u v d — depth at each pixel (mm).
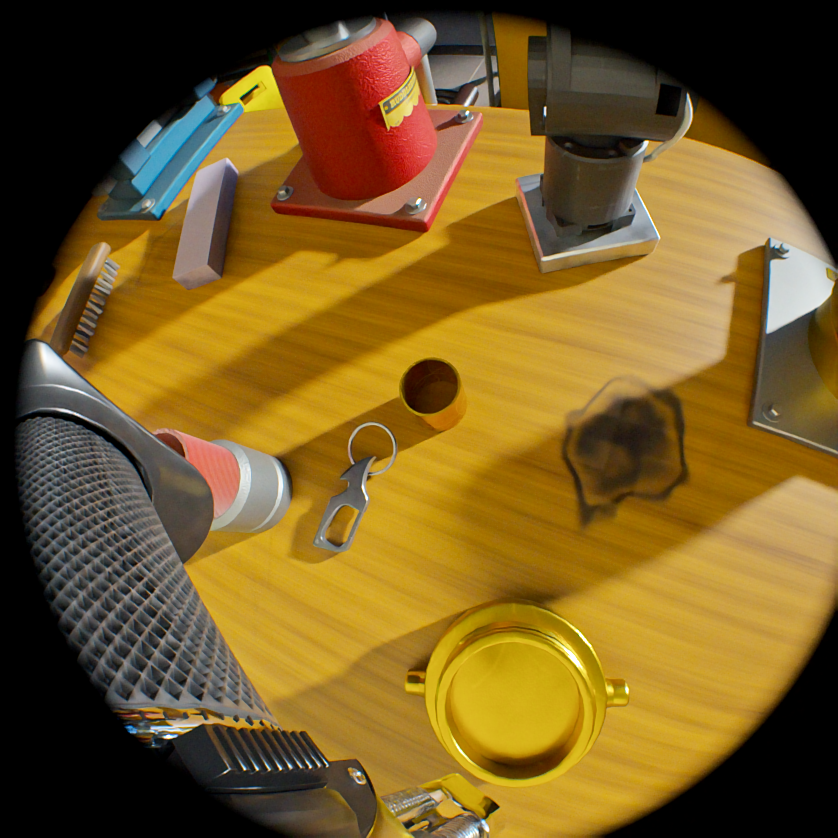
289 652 222
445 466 235
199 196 329
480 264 270
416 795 77
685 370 223
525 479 224
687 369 223
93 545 54
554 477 221
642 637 190
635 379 228
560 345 242
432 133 283
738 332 223
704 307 231
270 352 284
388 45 205
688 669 181
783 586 181
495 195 285
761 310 222
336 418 258
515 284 260
